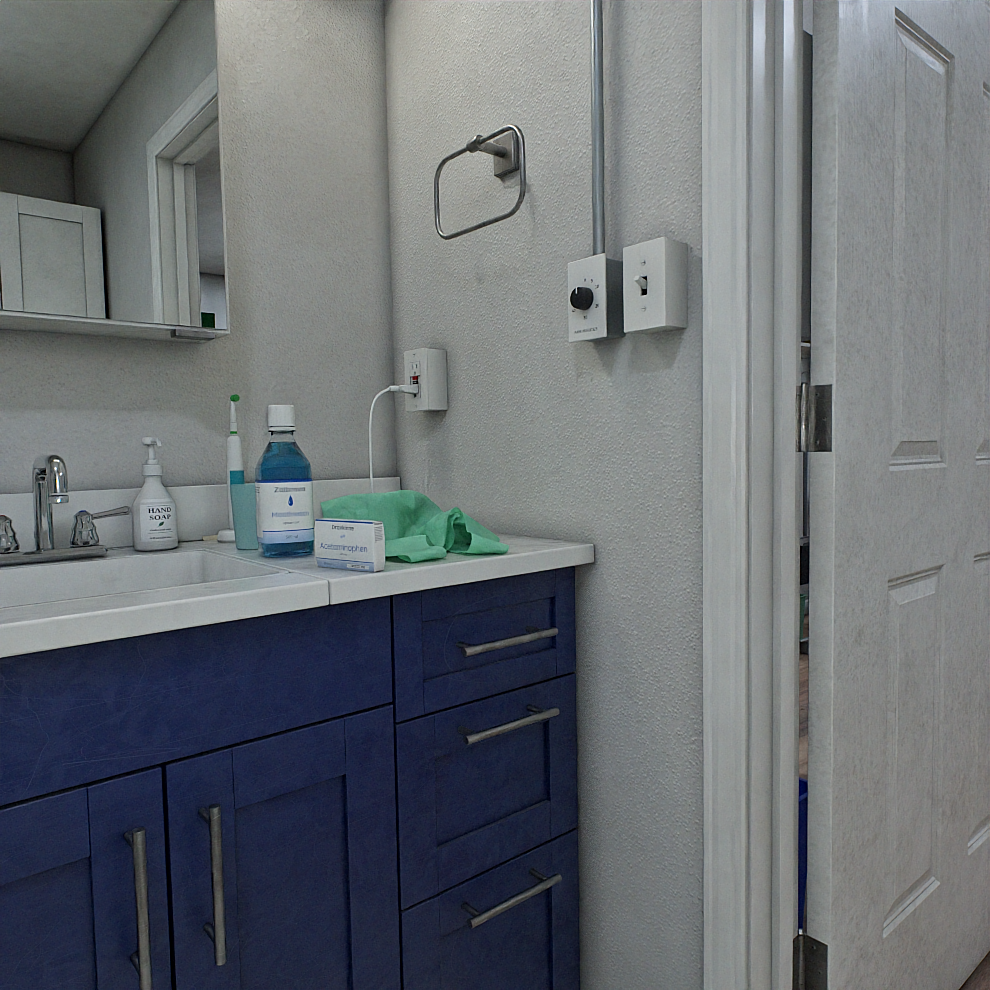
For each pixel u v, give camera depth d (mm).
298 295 1432
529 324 1253
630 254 1022
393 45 1510
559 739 1165
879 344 1079
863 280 1041
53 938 736
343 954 943
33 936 725
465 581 1005
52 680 721
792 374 987
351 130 1492
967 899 1390
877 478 1090
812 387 1023
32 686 710
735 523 966
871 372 1066
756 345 952
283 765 875
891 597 1147
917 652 1206
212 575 1136
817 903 1058
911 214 1135
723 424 966
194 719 808
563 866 1181
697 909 1056
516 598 1098
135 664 768
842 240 999
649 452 1078
